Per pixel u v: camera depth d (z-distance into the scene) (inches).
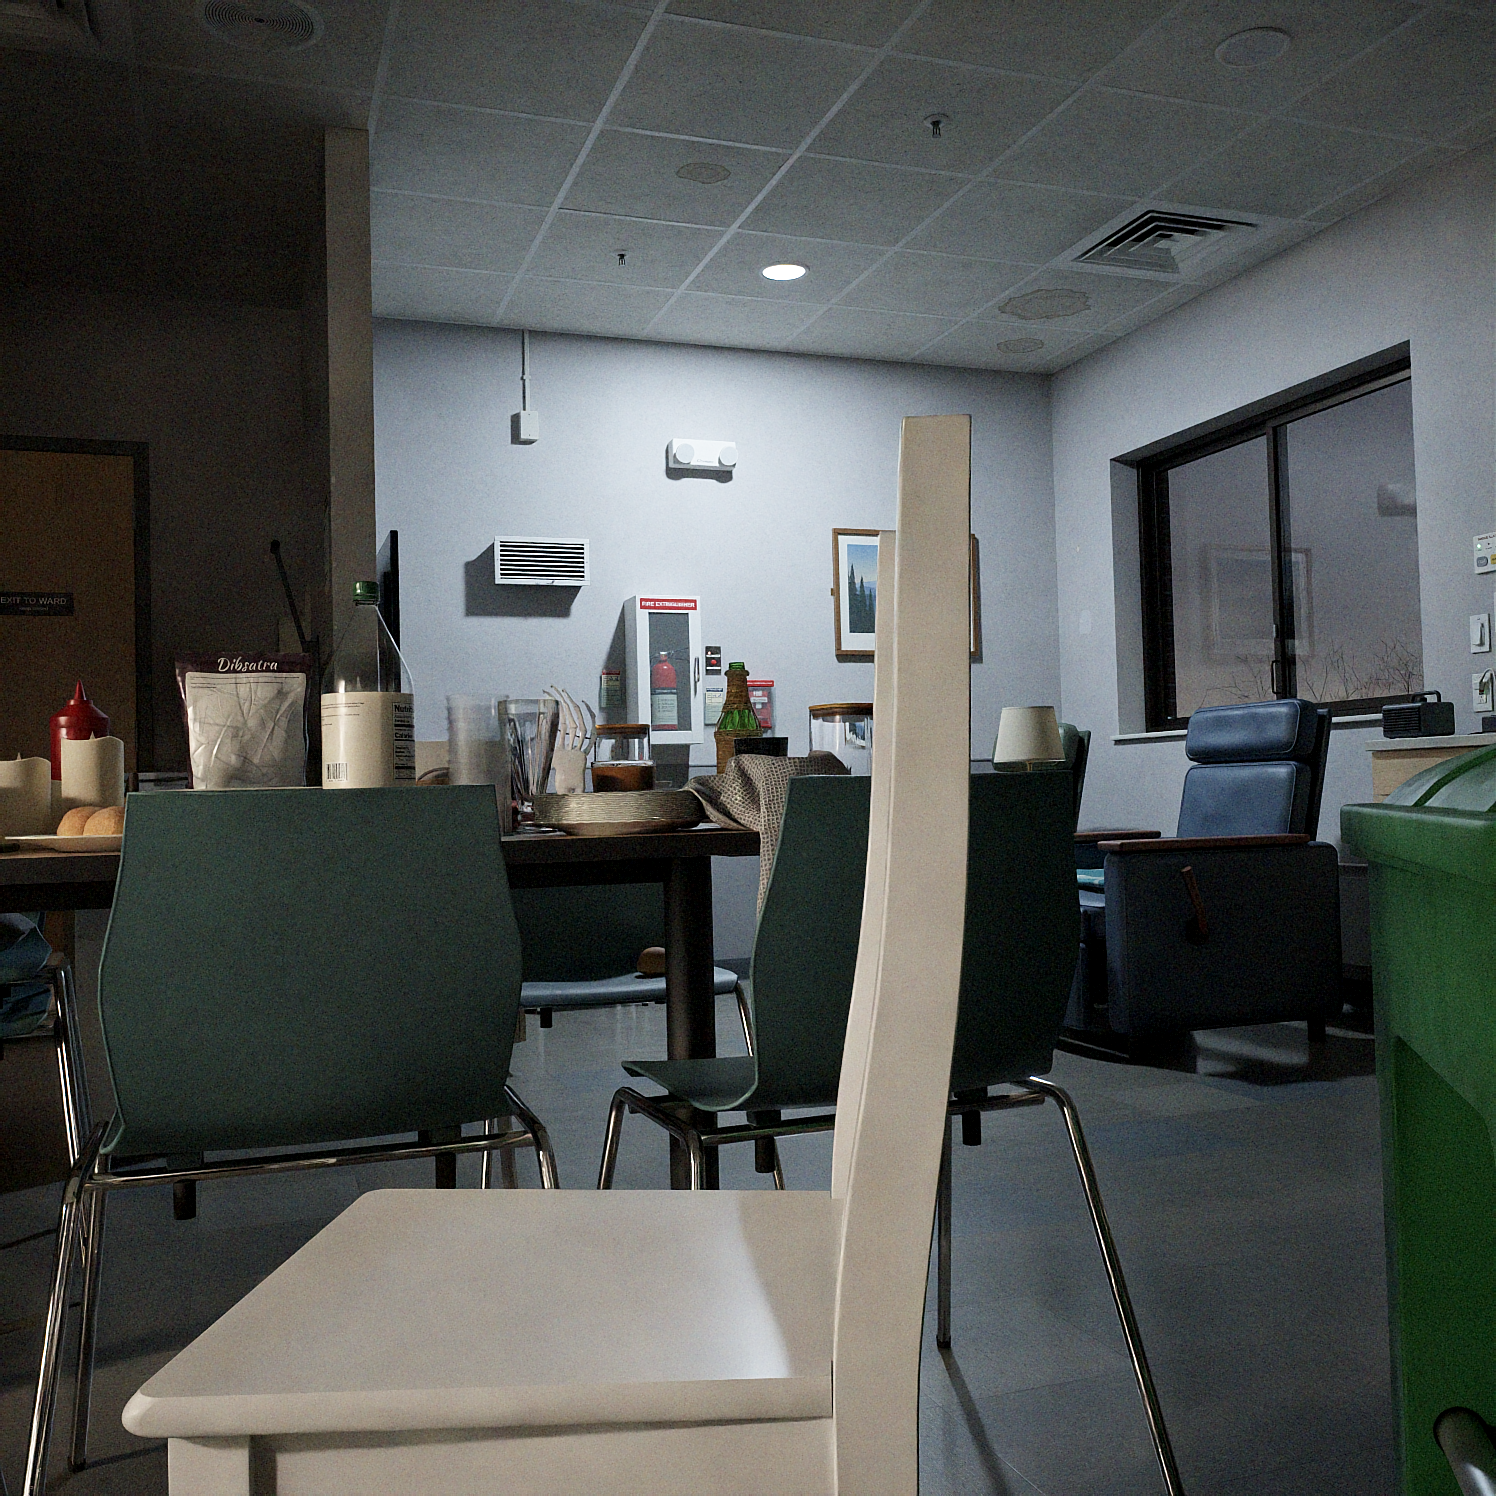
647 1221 43.94
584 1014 206.80
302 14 136.54
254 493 214.90
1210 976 163.27
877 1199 31.79
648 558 235.32
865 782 56.46
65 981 105.58
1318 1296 86.18
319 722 182.22
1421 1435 37.28
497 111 157.00
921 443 32.26
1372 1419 69.46
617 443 234.30
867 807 56.67
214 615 212.32
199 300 212.84
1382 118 164.30
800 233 193.52
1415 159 175.50
